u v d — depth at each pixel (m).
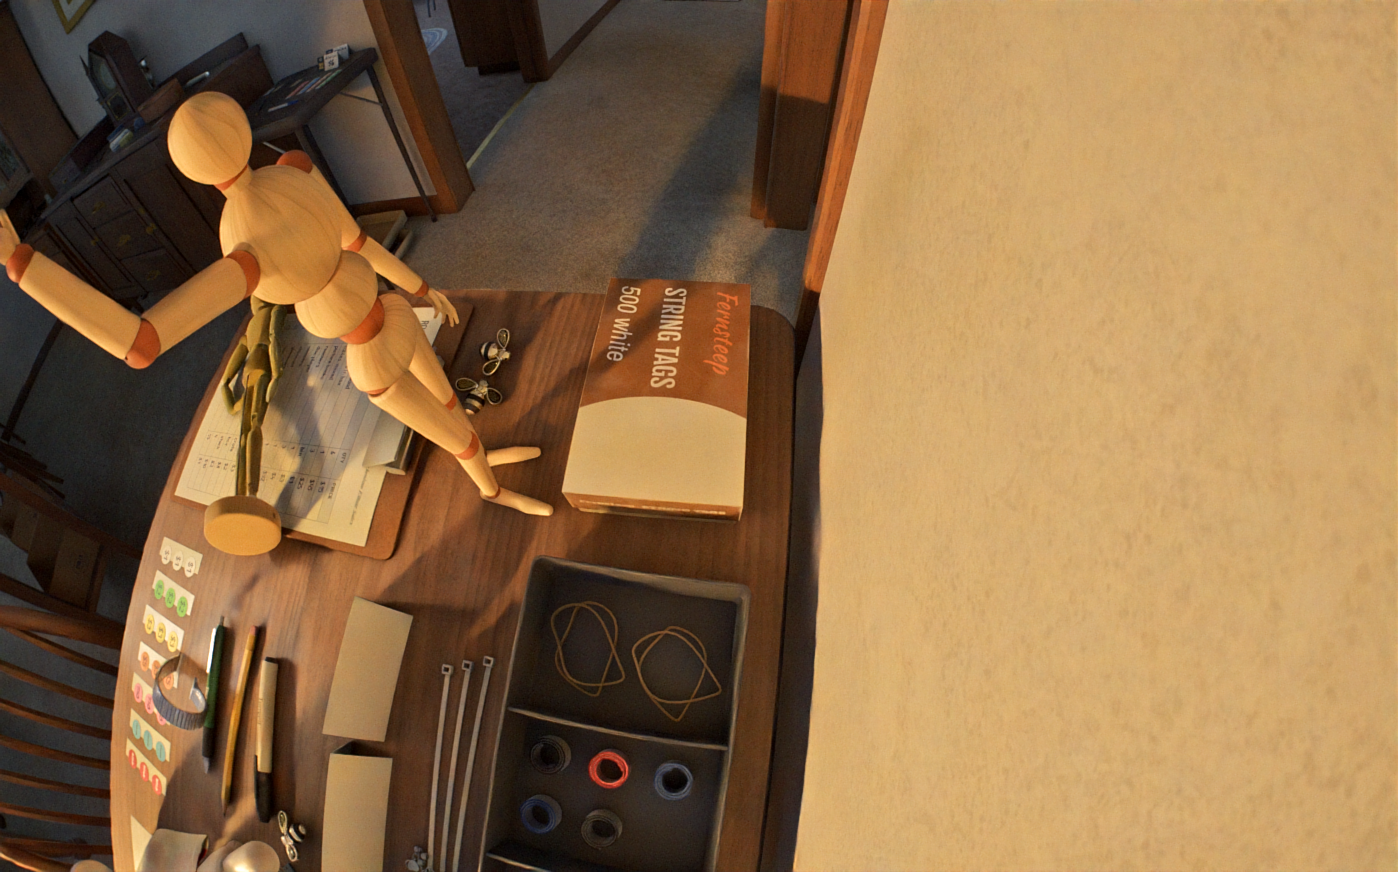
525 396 0.363
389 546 0.303
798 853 0.203
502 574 0.301
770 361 0.378
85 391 1.280
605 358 0.330
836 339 0.307
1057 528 0.076
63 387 1.305
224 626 0.263
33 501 0.502
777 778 0.304
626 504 0.295
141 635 0.246
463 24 1.932
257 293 0.126
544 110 1.961
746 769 0.248
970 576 0.107
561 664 0.273
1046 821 0.055
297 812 0.207
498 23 1.949
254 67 0.902
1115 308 0.063
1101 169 0.063
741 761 0.250
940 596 0.122
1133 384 0.059
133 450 1.134
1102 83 0.057
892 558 0.166
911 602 0.142
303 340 0.391
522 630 0.256
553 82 2.119
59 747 0.510
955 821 0.083
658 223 1.535
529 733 0.252
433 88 1.246
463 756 0.245
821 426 0.334
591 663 0.274
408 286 0.210
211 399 0.362
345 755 0.209
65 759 0.148
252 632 0.261
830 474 0.289
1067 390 0.077
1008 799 0.068
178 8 0.629
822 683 0.235
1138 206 0.055
